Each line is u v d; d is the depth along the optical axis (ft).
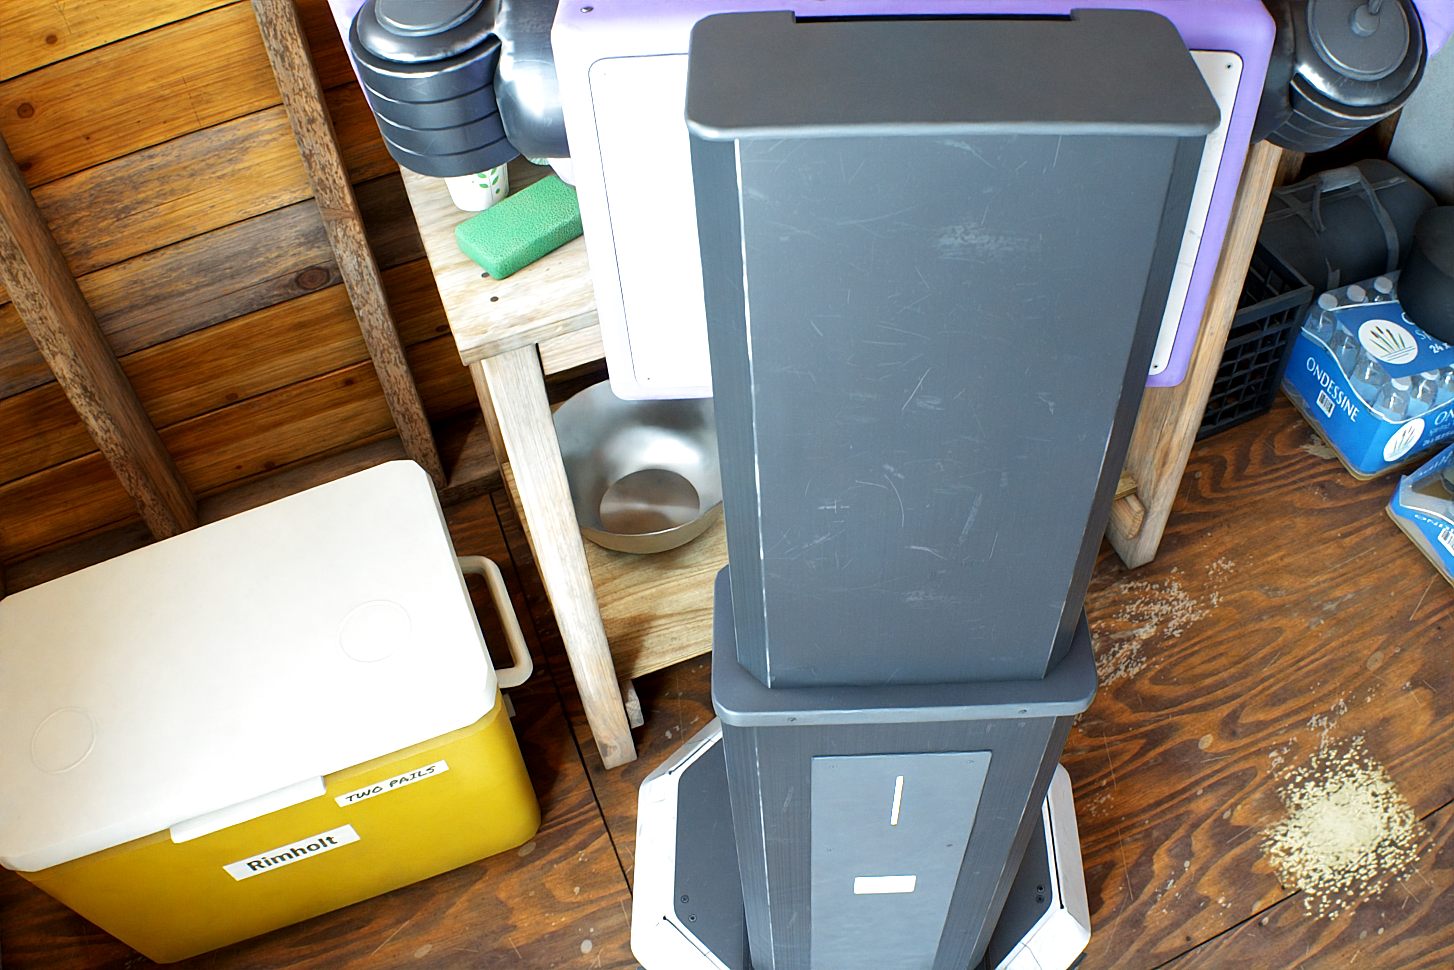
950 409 1.743
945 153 1.407
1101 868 4.794
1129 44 1.480
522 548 6.078
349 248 4.948
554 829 5.076
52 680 4.174
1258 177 4.012
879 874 2.934
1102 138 1.381
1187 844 4.825
